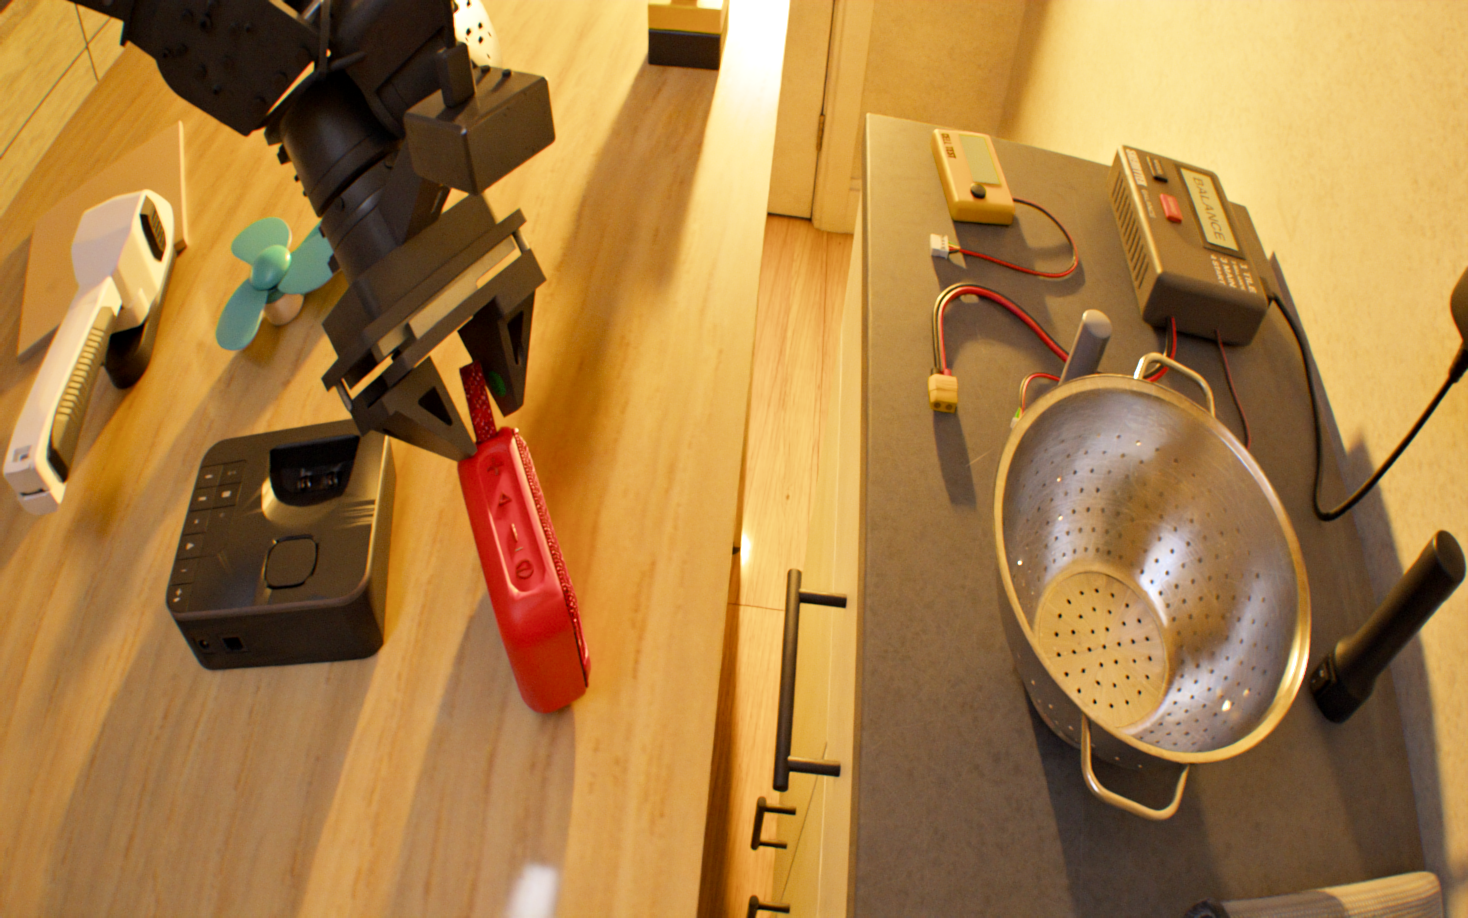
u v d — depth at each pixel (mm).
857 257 679
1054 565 418
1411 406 435
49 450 370
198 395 505
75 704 376
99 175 629
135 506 453
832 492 734
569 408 519
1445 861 343
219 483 429
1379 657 354
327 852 364
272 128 339
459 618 440
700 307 571
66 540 432
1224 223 546
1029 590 406
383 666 421
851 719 461
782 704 502
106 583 421
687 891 377
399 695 413
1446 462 394
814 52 1612
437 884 365
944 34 1548
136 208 474
